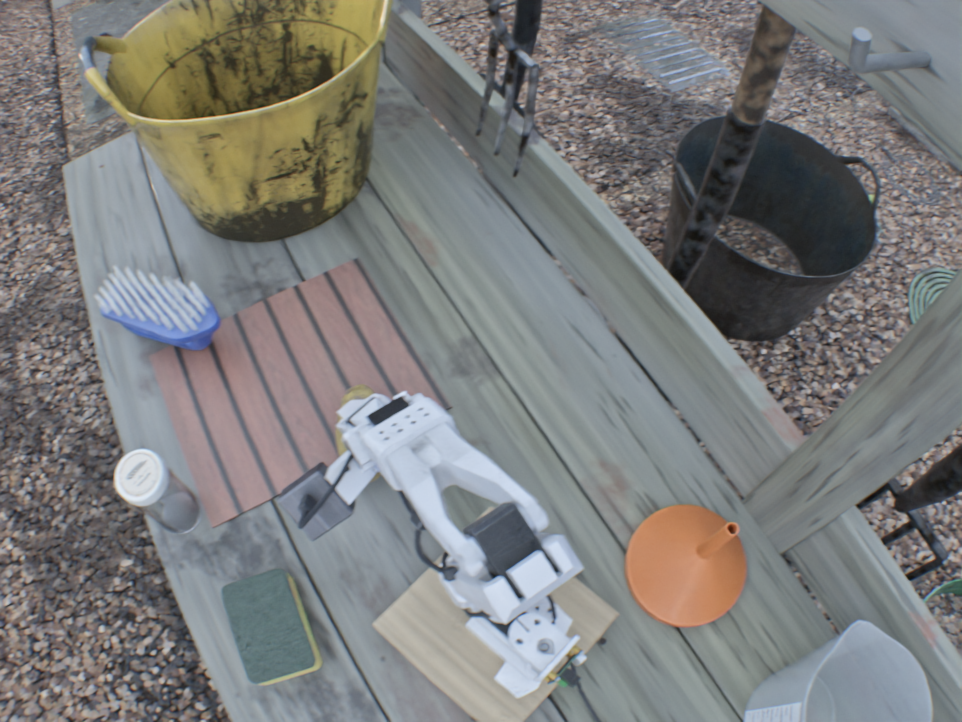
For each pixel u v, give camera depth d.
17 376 1.622
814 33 0.306
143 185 0.839
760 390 0.564
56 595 1.320
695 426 0.665
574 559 0.345
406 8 0.863
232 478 0.628
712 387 0.607
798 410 1.651
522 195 0.784
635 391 0.697
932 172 2.215
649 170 2.092
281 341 0.711
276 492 0.623
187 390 0.676
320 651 0.550
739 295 1.576
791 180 1.812
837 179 1.682
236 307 0.736
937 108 0.260
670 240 1.721
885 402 0.407
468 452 0.404
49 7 2.761
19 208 1.970
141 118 0.575
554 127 2.174
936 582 1.396
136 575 1.372
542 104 2.237
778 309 1.579
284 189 0.702
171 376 0.684
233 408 0.668
